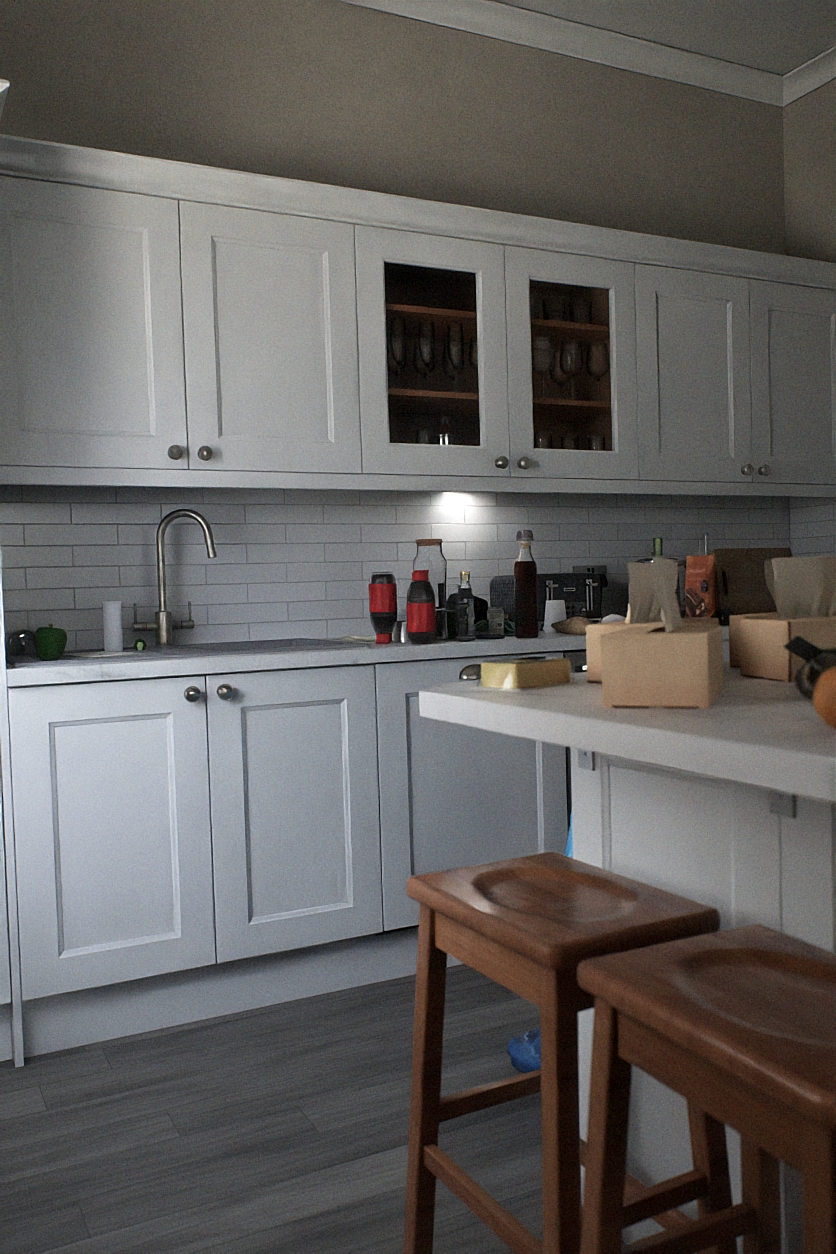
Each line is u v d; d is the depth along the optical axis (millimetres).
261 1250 1718
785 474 3832
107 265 2752
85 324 2730
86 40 3038
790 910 1360
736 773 1015
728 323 3702
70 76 3020
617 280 3476
